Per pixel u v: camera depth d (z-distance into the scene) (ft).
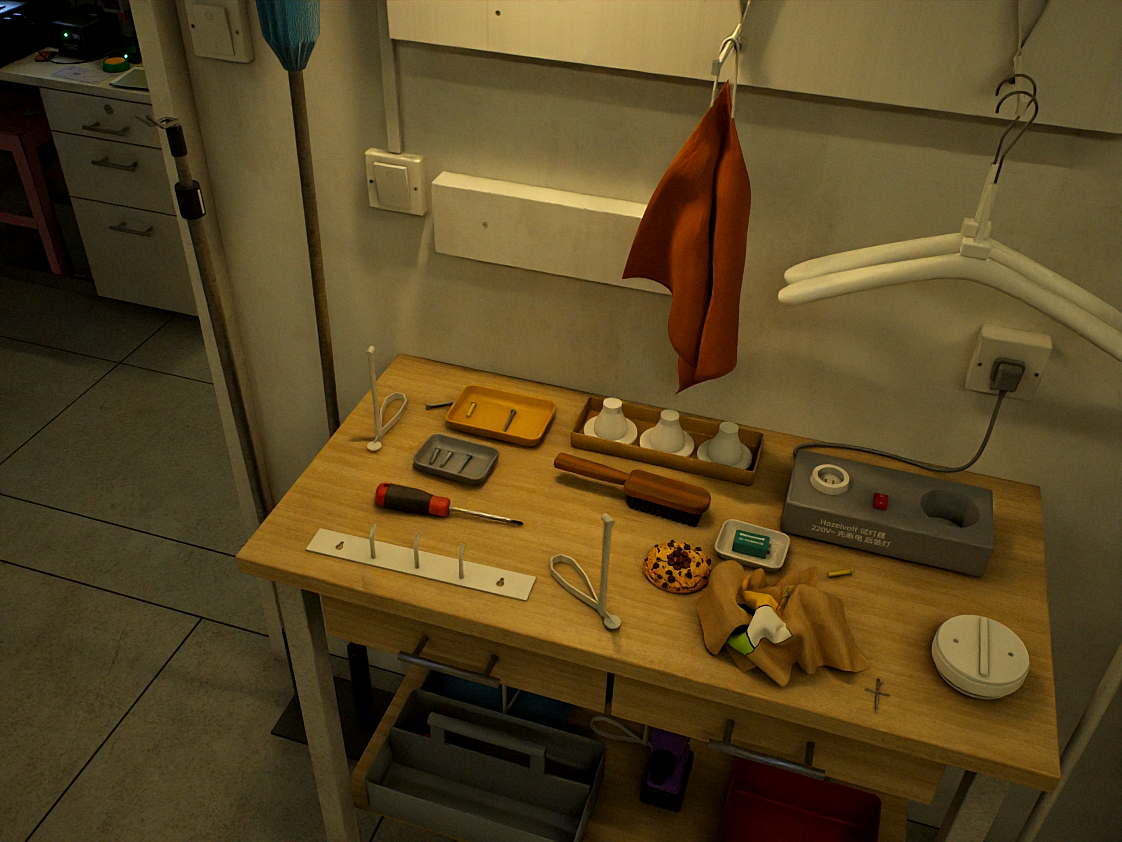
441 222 4.894
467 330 5.409
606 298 5.030
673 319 4.386
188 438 9.427
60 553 8.253
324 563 4.379
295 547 4.450
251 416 6.240
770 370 4.978
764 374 5.002
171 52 4.865
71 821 6.447
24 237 11.951
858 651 4.057
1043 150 4.023
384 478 4.817
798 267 4.166
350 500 4.693
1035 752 3.725
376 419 4.952
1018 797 6.156
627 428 5.074
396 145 4.854
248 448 5.645
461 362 5.547
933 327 4.590
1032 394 4.507
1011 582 4.385
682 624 4.159
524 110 4.595
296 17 4.270
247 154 5.196
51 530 8.455
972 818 4.058
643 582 4.335
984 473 4.942
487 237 4.863
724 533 4.540
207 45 4.811
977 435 4.835
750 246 4.637
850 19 3.811
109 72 9.708
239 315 5.853
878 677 3.973
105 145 9.764
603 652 4.037
